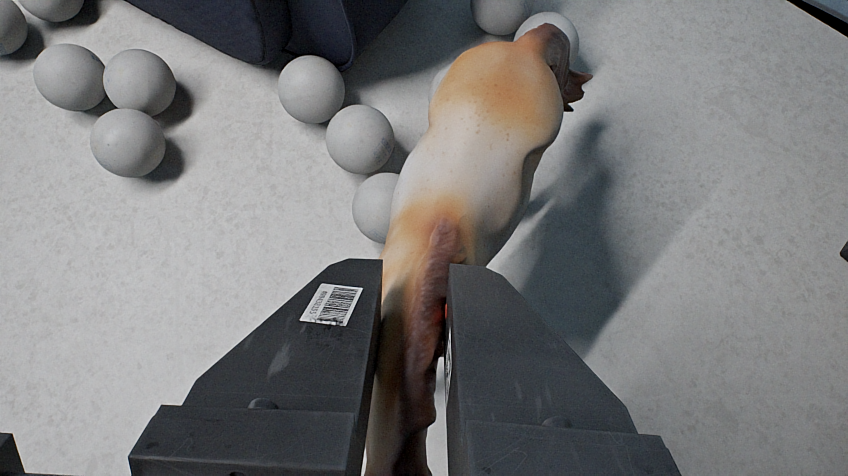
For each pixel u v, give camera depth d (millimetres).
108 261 321
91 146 309
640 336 304
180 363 303
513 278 315
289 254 321
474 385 119
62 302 314
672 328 305
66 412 296
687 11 367
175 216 328
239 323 309
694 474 283
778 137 339
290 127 345
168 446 91
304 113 320
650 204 327
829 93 347
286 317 138
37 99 353
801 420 290
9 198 333
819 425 289
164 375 301
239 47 326
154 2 331
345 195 331
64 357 305
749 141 338
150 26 369
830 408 292
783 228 322
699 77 352
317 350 127
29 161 340
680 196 328
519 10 334
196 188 334
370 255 320
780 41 359
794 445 287
